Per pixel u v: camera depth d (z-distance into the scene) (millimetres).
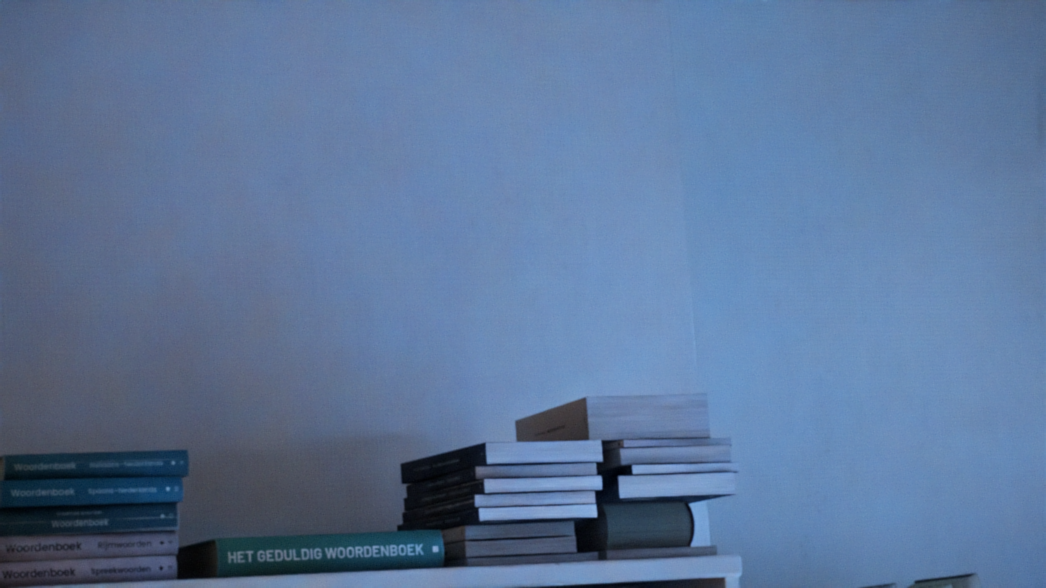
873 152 3763
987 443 3765
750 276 3649
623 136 3258
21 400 2900
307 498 3017
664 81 3294
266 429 3010
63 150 2964
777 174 3693
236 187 3041
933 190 3795
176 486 2633
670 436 2867
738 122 3680
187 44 3044
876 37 3796
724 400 3602
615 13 3281
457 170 3159
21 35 2965
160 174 3006
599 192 3232
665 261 3255
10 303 2912
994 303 3807
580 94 3243
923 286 3762
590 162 3234
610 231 3230
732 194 3658
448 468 2820
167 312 2984
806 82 3736
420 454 3082
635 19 3291
